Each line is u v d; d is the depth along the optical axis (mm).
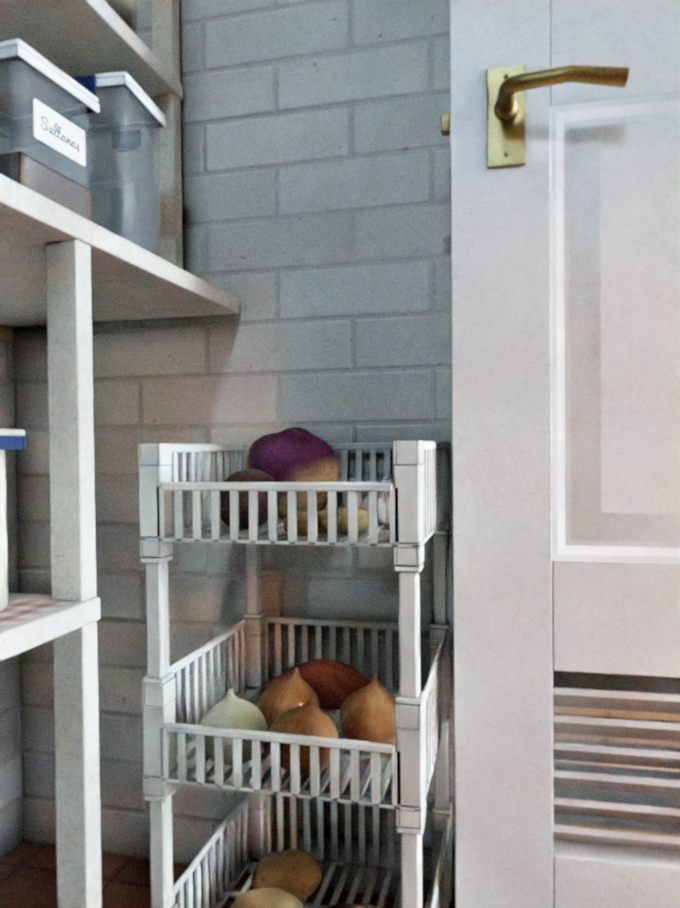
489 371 752
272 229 1011
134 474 1073
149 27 1051
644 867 730
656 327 720
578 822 925
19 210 566
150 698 716
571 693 745
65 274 647
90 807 661
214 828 1054
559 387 742
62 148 657
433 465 753
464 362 757
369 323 979
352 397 987
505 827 759
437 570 920
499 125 739
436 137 951
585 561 736
